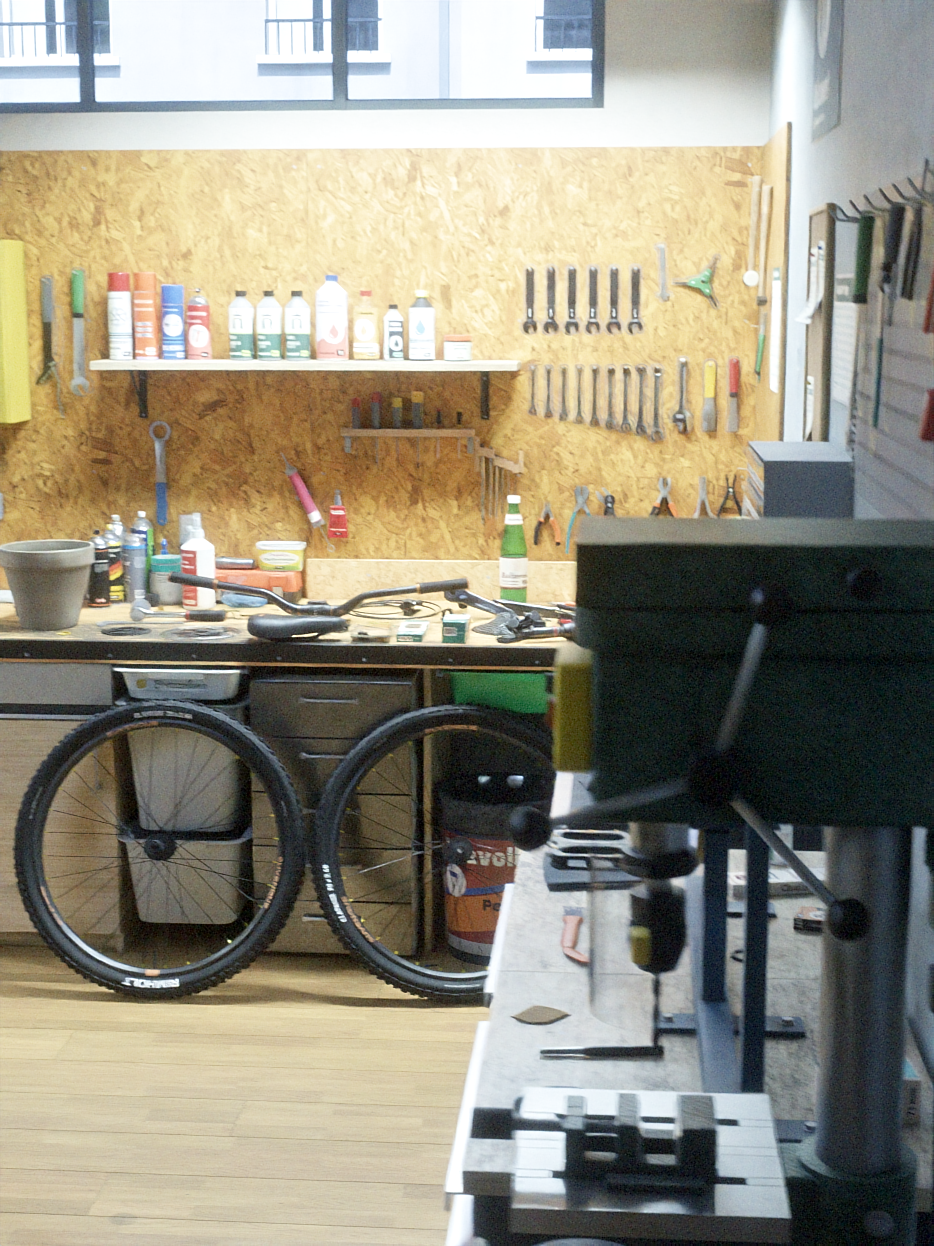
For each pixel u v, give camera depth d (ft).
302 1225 11.494
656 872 4.982
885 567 4.617
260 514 17.687
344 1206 11.732
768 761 4.801
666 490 17.260
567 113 16.841
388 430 17.256
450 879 15.987
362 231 17.160
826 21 11.894
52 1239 11.322
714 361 17.106
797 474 10.237
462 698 15.568
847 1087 5.038
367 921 15.883
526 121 16.882
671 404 17.203
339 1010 14.929
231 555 17.777
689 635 4.685
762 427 16.373
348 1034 14.447
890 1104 5.051
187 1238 11.335
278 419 17.519
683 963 8.534
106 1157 12.395
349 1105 13.188
